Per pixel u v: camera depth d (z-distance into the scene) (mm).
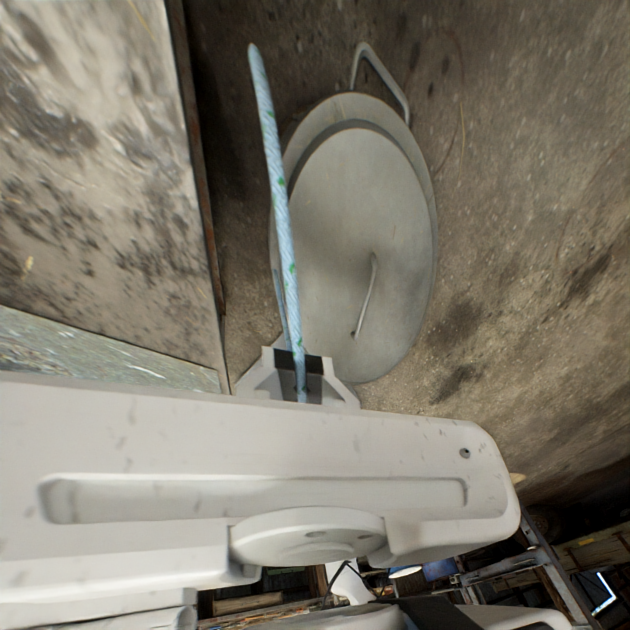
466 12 414
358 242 367
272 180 69
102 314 166
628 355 1261
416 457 89
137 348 187
